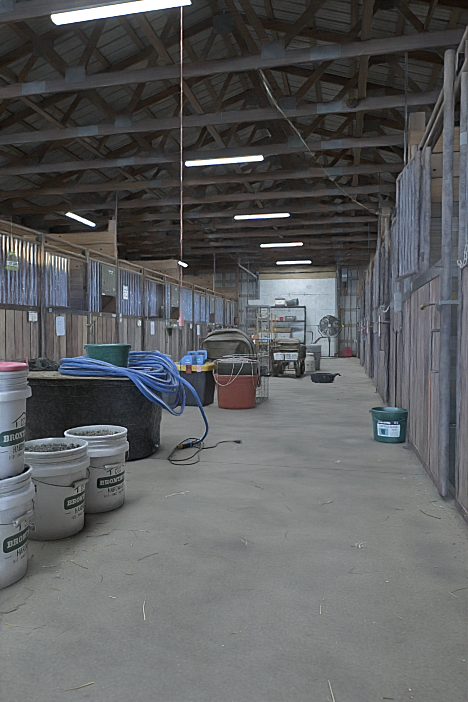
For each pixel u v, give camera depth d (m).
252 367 5.691
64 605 1.558
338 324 17.958
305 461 3.339
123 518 2.297
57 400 3.281
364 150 10.686
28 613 1.513
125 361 3.537
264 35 5.045
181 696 1.167
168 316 12.431
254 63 5.073
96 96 6.784
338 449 3.692
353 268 19.325
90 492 2.359
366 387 8.073
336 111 6.082
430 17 5.514
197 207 15.923
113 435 2.381
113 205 10.705
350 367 13.060
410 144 4.761
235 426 4.611
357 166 8.388
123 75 5.392
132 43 7.747
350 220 11.971
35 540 2.050
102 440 2.355
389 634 1.411
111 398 3.248
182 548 1.976
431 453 2.814
